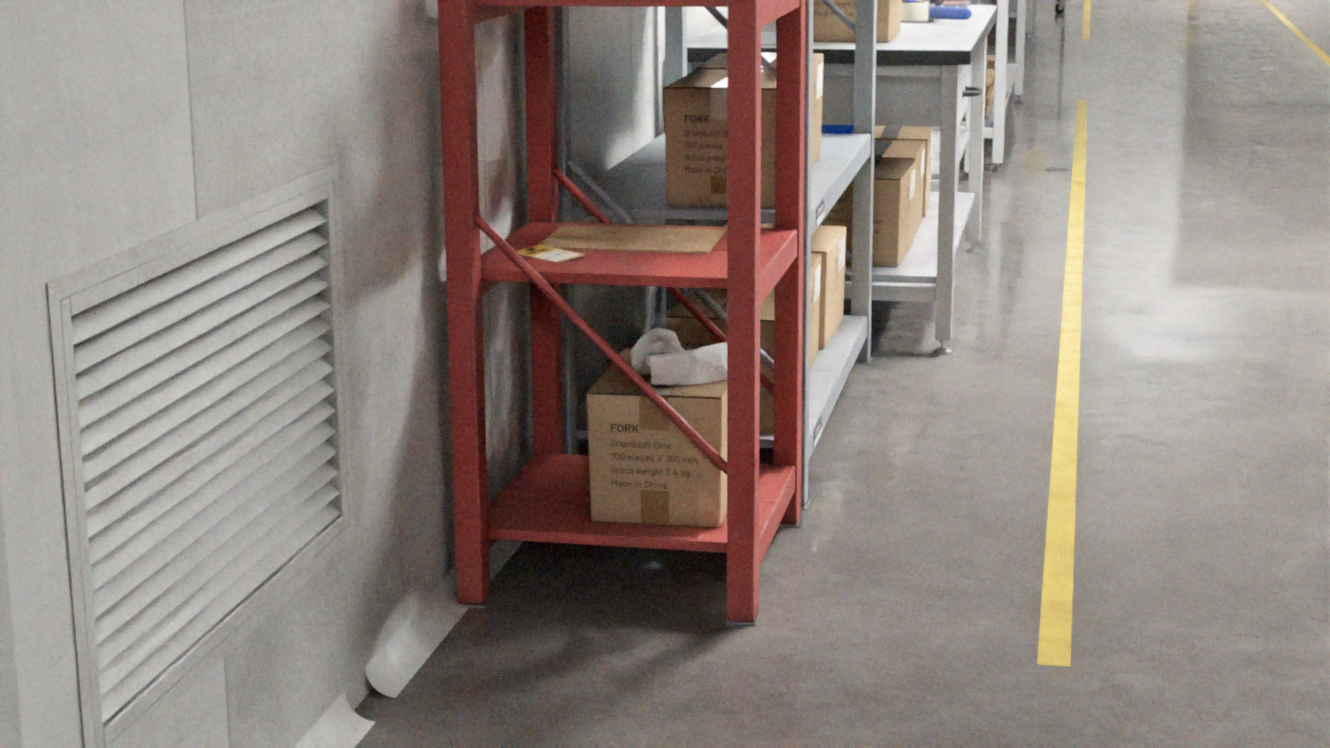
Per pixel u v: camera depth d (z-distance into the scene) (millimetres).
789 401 3810
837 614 3426
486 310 3660
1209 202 7335
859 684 3139
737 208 3221
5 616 1630
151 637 2397
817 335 4648
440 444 3426
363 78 2987
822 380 4444
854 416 4615
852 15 5152
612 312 4656
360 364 3025
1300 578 3578
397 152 3149
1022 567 3642
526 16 3735
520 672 3195
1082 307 5686
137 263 2289
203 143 2453
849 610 3444
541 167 3796
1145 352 5177
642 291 4969
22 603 2072
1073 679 3152
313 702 2892
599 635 3342
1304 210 7161
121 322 2312
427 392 3345
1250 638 3309
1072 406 4683
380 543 3147
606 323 4601
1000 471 4202
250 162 2594
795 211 3723
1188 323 5486
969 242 6629
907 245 5454
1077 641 3302
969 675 3170
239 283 2589
